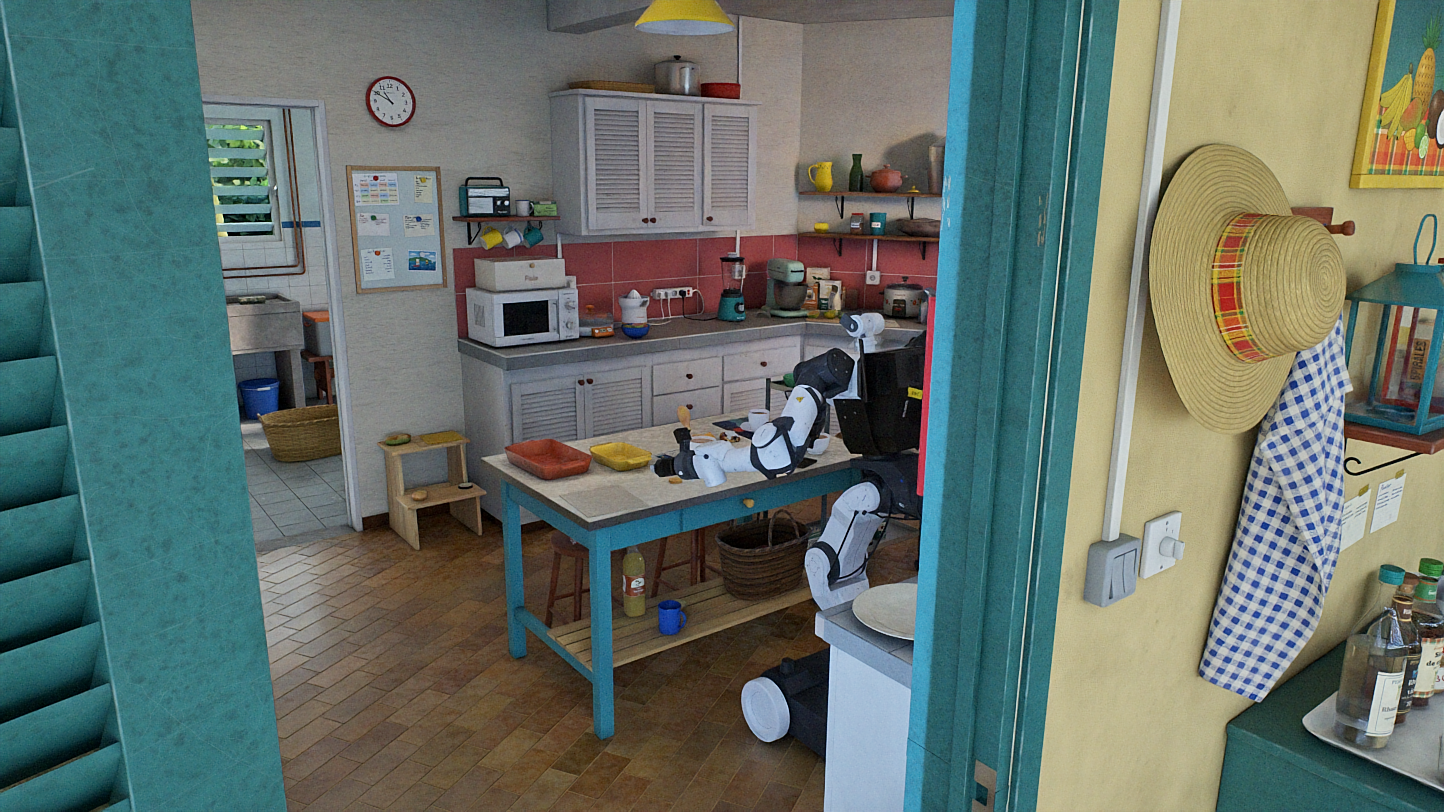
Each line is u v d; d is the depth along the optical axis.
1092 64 1.011
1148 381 1.246
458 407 4.980
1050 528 1.144
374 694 3.300
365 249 4.522
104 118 0.458
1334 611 1.877
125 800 0.518
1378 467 1.678
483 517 4.996
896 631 1.943
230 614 0.548
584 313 5.317
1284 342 1.143
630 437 3.686
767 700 2.988
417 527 4.544
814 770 2.904
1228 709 1.641
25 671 0.474
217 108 6.782
